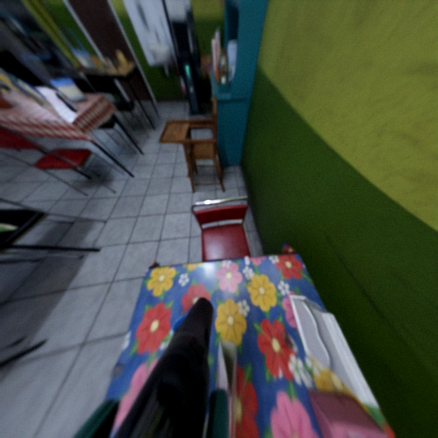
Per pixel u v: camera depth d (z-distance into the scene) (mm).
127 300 1058
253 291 453
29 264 1263
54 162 1355
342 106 401
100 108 1492
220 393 68
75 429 810
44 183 1828
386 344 369
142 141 2432
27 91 1275
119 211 1549
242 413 338
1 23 2789
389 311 346
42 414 847
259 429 330
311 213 531
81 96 1416
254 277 476
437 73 269
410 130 287
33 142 1121
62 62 3828
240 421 334
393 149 305
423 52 284
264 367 368
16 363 952
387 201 315
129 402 356
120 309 1032
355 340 441
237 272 487
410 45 299
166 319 423
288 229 714
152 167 2006
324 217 472
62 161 1365
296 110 590
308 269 589
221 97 1184
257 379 359
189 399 55
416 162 280
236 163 1913
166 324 417
